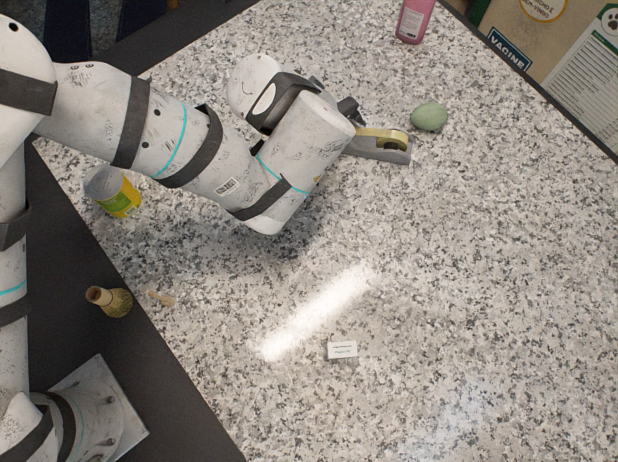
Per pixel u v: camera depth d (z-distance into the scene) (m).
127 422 0.812
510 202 0.952
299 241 0.925
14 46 0.360
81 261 0.914
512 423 0.820
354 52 1.069
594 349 0.860
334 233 0.931
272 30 1.088
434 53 1.068
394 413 0.825
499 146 0.993
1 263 0.402
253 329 0.871
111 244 0.922
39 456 0.471
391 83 1.042
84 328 0.873
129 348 0.862
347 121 0.649
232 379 0.842
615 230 0.934
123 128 0.491
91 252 0.920
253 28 1.090
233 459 0.803
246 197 0.627
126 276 0.902
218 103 1.025
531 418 0.822
